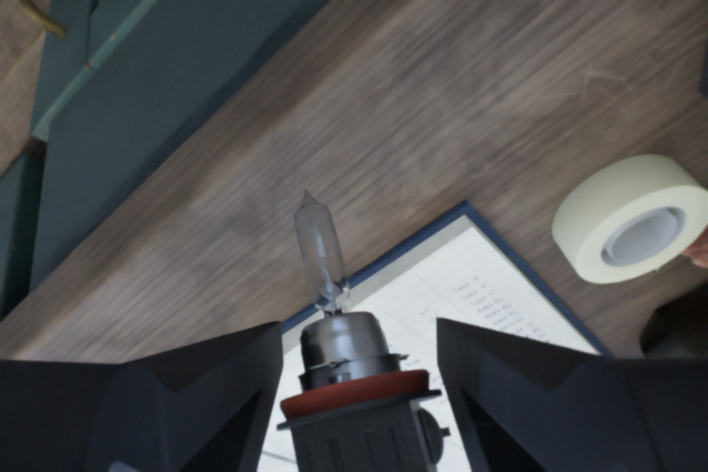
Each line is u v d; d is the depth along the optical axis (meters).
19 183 0.393
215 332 0.261
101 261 0.232
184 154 0.223
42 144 0.744
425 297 0.252
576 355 0.083
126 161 0.287
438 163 0.216
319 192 0.214
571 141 0.221
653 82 0.208
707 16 0.193
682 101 0.217
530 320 0.283
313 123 0.192
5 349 0.260
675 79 0.209
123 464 0.061
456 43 0.182
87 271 0.237
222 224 0.216
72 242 0.290
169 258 0.223
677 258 0.291
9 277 0.338
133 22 0.375
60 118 0.391
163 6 0.346
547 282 0.284
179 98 0.276
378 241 0.240
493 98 0.199
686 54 0.202
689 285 0.312
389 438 0.101
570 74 0.198
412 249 0.242
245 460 0.100
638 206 0.224
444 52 0.183
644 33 0.193
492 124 0.207
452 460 0.382
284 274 0.243
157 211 0.218
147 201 0.227
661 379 0.051
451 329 0.110
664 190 0.220
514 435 0.079
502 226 0.248
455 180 0.223
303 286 0.251
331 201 0.219
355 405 0.099
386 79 0.186
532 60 0.192
